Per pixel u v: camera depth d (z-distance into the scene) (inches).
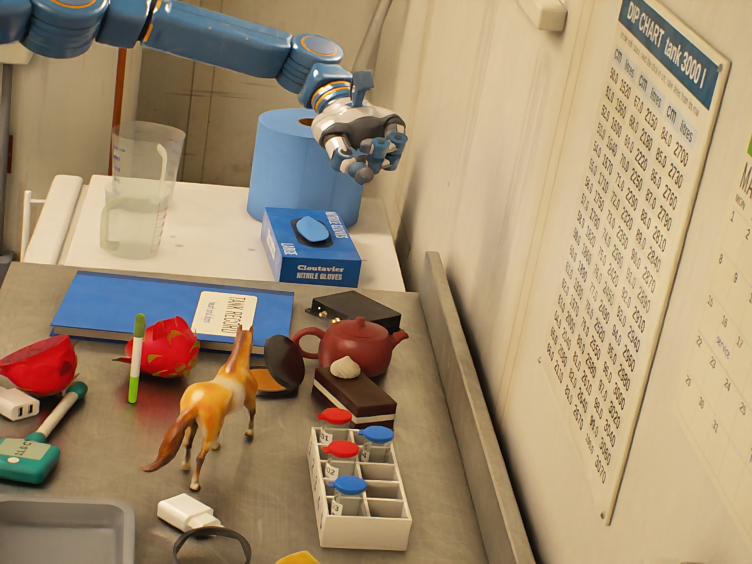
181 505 67.38
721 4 49.48
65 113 125.01
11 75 120.40
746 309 43.41
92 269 93.69
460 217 92.86
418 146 113.93
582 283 61.89
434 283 90.14
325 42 81.17
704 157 49.17
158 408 77.62
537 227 72.04
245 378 72.21
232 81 149.24
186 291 90.23
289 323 87.55
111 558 64.21
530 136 75.80
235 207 112.57
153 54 147.61
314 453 72.09
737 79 47.21
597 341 58.73
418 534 69.04
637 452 52.99
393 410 77.89
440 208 100.69
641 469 52.33
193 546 66.06
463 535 69.39
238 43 79.41
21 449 70.38
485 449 71.08
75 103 125.24
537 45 76.55
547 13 70.76
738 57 47.34
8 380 78.66
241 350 72.82
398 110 127.89
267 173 108.60
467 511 71.44
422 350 87.91
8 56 118.26
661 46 54.73
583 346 60.66
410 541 68.41
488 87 88.49
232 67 80.45
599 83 63.68
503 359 76.23
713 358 45.63
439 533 69.32
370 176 75.75
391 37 138.63
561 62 70.94
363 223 112.42
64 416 75.72
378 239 109.62
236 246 105.19
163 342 79.31
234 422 77.12
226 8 146.06
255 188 110.05
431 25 114.25
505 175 80.82
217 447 74.26
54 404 76.78
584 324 60.88
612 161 59.47
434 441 77.61
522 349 72.31
